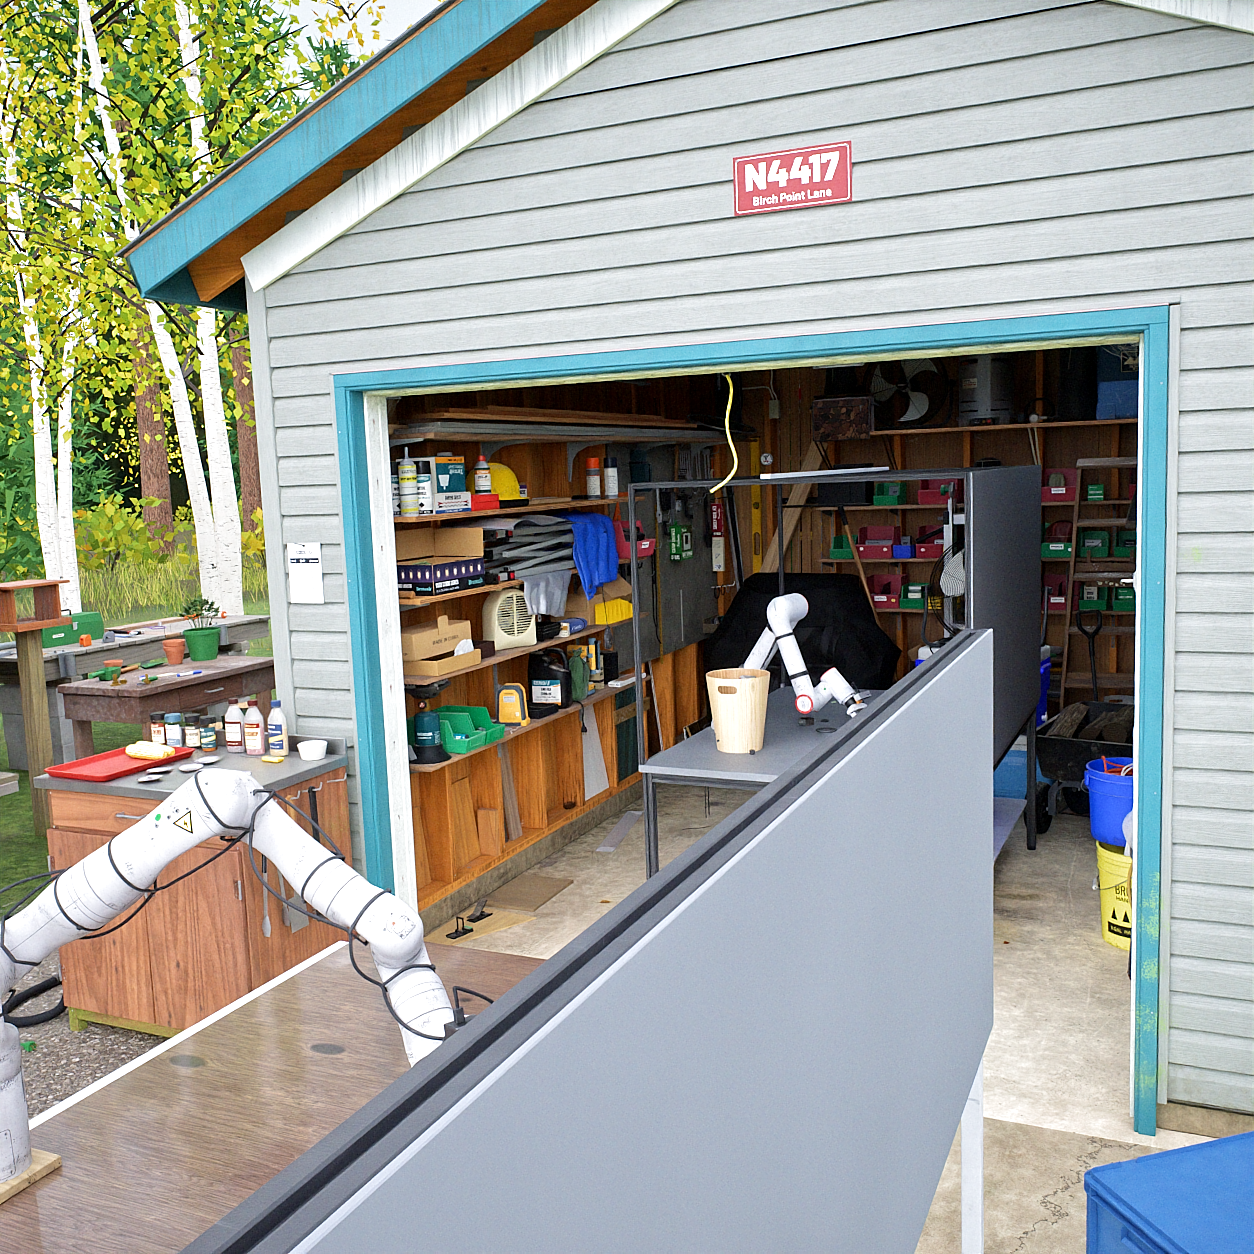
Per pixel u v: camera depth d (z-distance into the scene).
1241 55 2.949
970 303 3.278
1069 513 7.197
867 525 7.699
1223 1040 3.262
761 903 0.944
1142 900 3.264
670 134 3.560
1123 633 6.587
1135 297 3.120
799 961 1.040
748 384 7.899
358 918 1.618
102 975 4.120
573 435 5.572
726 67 3.470
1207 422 3.083
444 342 3.961
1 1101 1.710
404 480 4.468
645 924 0.773
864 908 1.248
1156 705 3.188
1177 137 3.028
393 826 4.363
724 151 3.509
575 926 5.038
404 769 4.411
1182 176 3.034
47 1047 4.128
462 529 4.924
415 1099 0.577
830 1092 1.139
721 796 6.932
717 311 3.570
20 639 6.532
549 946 4.837
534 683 5.599
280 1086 1.995
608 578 5.819
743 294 3.543
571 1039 0.654
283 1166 1.761
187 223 4.034
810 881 1.067
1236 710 3.139
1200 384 3.077
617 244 3.672
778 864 0.982
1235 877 3.191
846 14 3.322
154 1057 2.114
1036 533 5.481
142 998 4.055
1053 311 3.176
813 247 3.444
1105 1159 3.234
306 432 4.239
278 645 4.389
